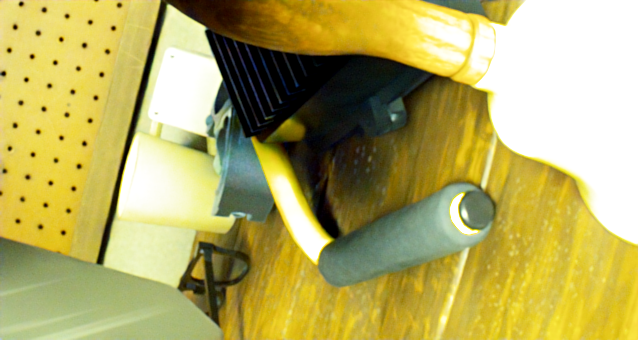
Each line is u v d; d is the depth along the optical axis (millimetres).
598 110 149
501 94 166
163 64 640
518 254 229
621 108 149
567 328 190
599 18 154
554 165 167
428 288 282
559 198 217
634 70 149
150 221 612
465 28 159
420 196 315
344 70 270
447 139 307
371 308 326
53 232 733
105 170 737
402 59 162
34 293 80
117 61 746
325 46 154
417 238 258
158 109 643
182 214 607
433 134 321
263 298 484
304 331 396
